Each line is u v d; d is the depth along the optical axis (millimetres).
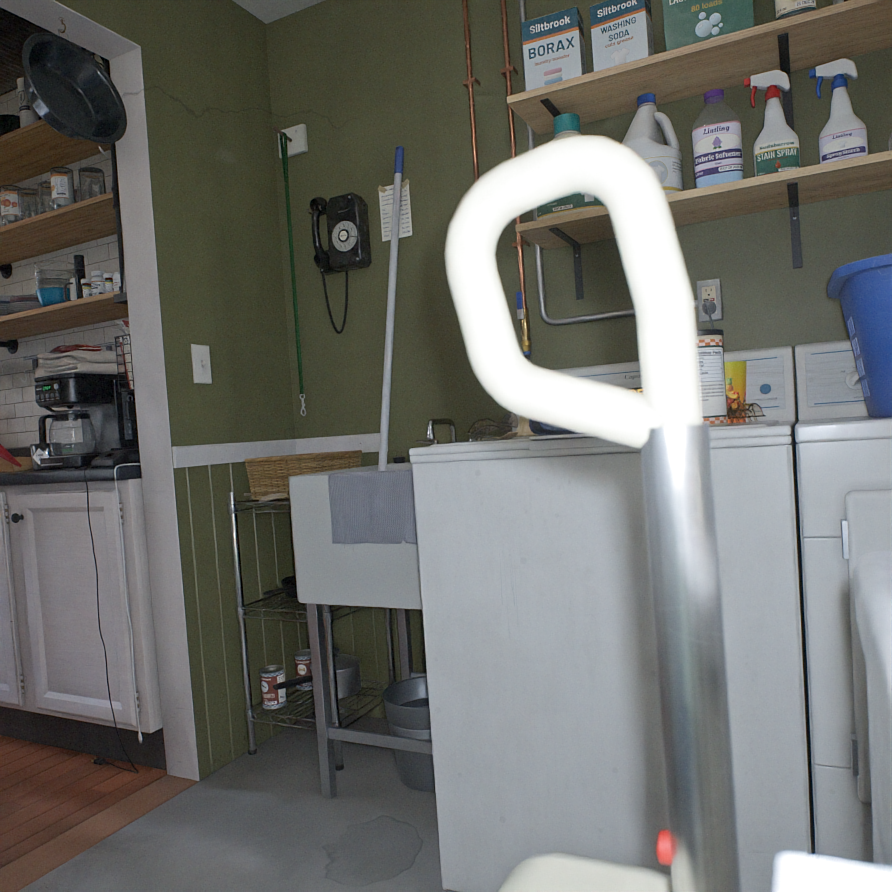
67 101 1897
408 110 2281
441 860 1457
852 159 1540
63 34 1927
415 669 2390
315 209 2364
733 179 1720
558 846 1342
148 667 2102
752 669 1174
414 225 2295
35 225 2701
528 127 2090
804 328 1823
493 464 1355
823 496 1140
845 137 1629
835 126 1640
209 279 2217
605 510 1266
